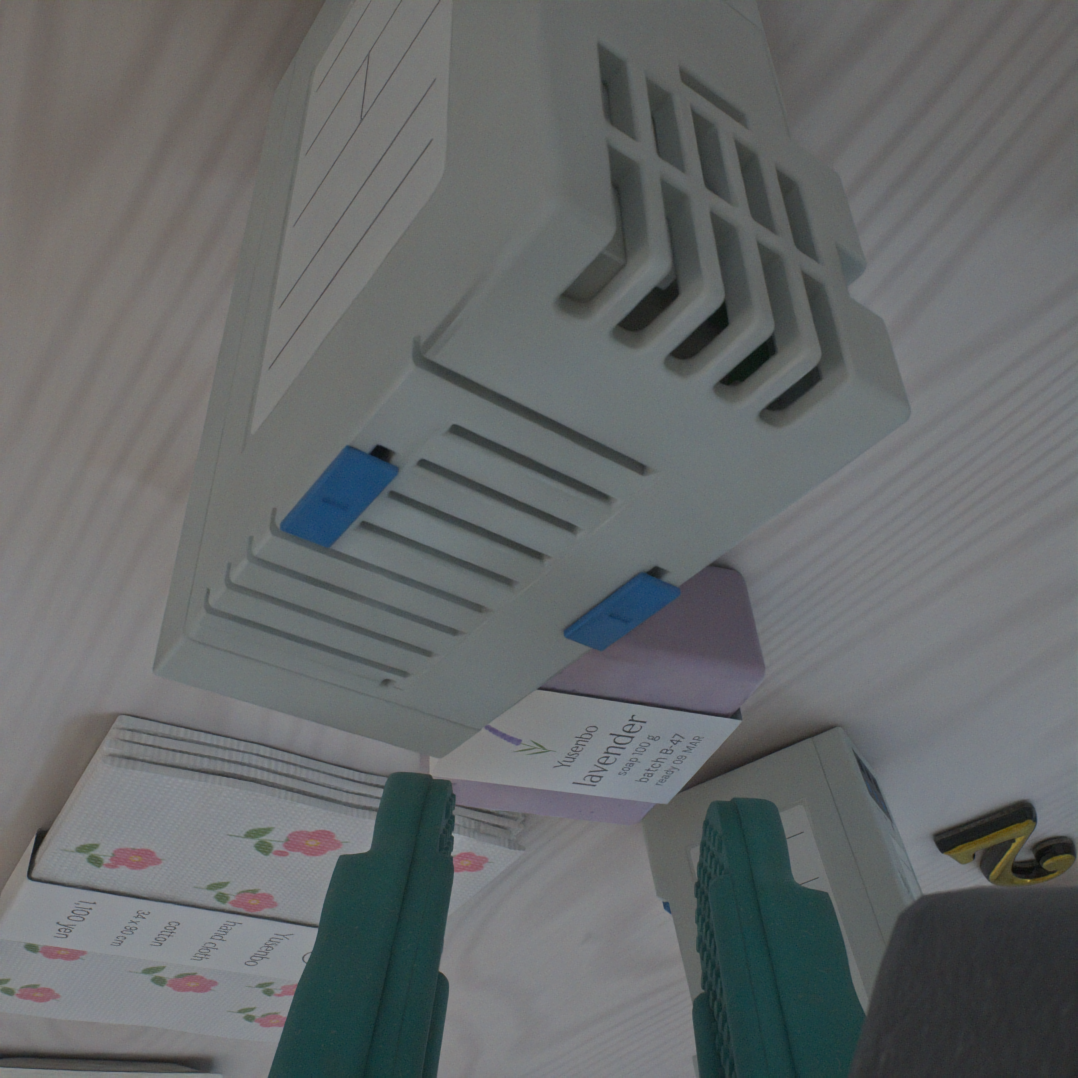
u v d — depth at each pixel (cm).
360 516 8.1
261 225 12.6
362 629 9.4
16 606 23.0
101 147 15.7
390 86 9.9
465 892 31.8
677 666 21.3
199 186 16.2
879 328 7.7
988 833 33.2
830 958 14.9
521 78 7.0
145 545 21.9
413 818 17.2
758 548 23.3
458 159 7.5
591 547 8.4
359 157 9.9
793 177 8.3
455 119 7.9
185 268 17.2
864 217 17.4
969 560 24.1
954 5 15.0
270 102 15.4
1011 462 21.8
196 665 9.6
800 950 15.0
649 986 42.4
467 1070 48.7
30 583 22.5
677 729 22.9
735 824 17.6
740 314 6.9
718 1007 16.4
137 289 17.5
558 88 6.6
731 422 7.4
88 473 20.4
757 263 7.1
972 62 15.6
